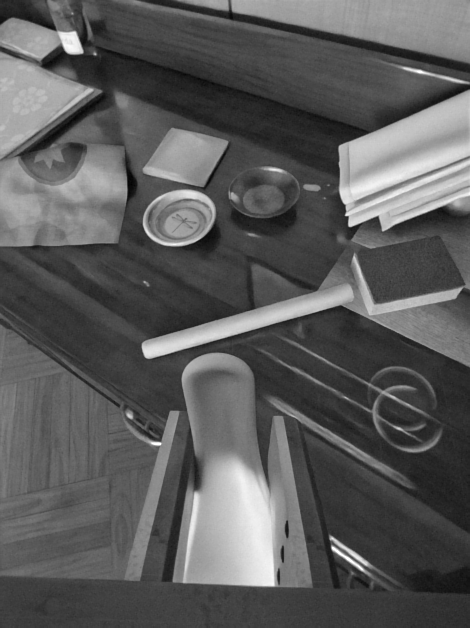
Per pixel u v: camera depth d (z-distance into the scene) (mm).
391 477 365
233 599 63
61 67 774
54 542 1169
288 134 620
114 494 1222
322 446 384
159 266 510
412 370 414
